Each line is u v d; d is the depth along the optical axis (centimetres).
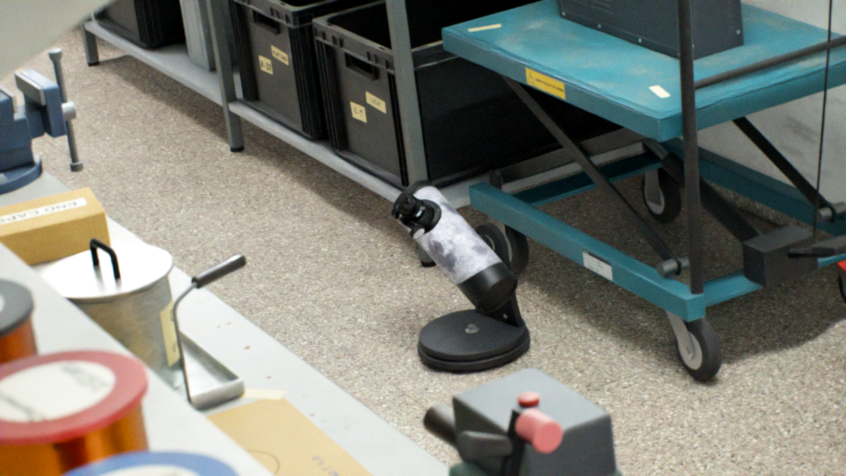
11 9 90.8
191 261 518.8
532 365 447.3
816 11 463.9
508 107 507.1
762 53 434.7
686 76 404.9
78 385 108.9
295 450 223.6
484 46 460.3
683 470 401.1
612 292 474.5
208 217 543.0
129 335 233.1
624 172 493.5
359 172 520.2
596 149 448.6
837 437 405.2
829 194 477.7
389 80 494.6
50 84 304.5
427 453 219.8
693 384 431.2
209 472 99.1
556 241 459.5
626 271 437.7
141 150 593.4
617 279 441.7
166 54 623.2
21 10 91.0
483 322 458.0
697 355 428.4
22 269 148.6
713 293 430.3
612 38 454.5
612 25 454.7
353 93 516.2
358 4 536.9
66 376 110.0
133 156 589.8
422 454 219.7
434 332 456.5
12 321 117.1
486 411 170.7
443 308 477.6
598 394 432.2
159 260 237.3
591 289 477.3
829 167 475.0
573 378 439.8
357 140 521.5
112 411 105.9
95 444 106.0
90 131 612.7
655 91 422.1
